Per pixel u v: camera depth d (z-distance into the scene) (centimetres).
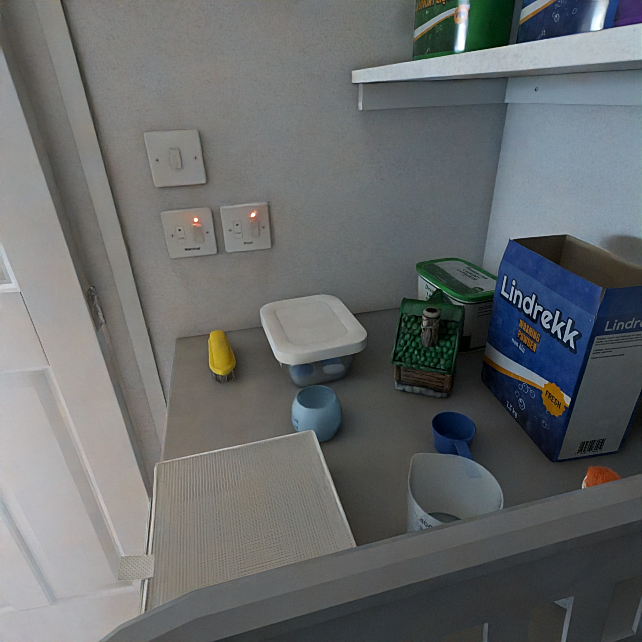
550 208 73.2
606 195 62.4
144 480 96.6
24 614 110.2
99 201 70.8
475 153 83.0
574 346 48.3
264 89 69.9
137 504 98.5
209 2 63.3
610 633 38.0
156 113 68.0
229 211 76.5
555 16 45.1
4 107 60.5
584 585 21.0
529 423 58.4
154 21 62.9
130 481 95.1
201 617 15.7
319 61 69.9
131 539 103.4
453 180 84.4
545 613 39.5
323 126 74.5
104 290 78.7
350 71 71.6
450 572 17.4
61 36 60.4
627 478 21.0
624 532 19.4
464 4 54.7
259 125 72.1
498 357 64.4
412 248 89.1
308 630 17.5
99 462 91.4
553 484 52.0
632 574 21.7
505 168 83.1
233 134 71.9
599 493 19.8
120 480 94.5
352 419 63.2
